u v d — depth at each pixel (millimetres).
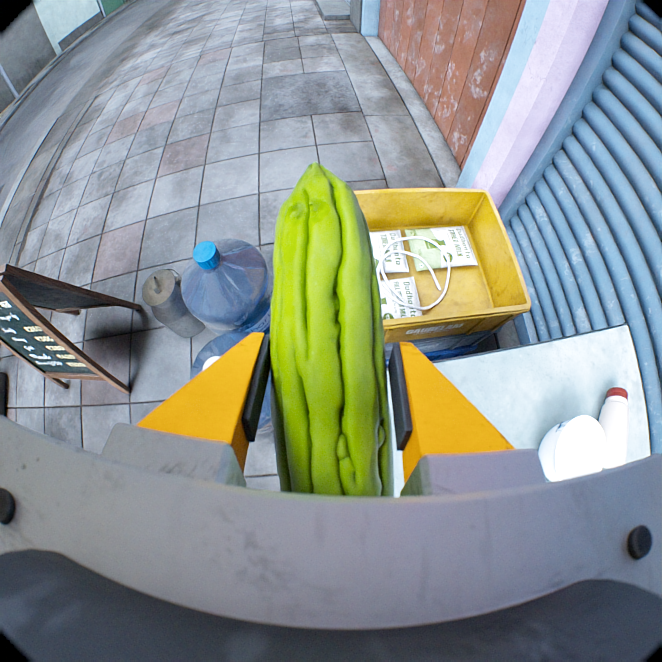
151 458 55
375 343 92
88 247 1330
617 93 406
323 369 82
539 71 539
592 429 298
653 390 525
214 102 1663
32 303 870
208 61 1911
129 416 1085
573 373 373
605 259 670
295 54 1873
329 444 81
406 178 1416
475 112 1127
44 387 1107
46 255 1334
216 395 74
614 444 288
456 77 1160
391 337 763
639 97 344
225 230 1328
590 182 647
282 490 90
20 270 539
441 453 65
